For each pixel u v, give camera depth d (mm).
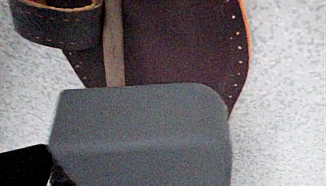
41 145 142
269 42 139
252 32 136
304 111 166
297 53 141
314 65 144
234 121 180
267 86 157
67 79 176
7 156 117
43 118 207
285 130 179
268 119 174
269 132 182
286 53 141
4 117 213
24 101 197
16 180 123
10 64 175
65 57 164
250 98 165
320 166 198
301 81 152
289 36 135
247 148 196
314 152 189
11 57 171
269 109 169
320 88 153
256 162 205
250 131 184
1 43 164
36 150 137
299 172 206
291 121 173
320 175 205
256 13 130
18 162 124
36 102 196
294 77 150
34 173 135
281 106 166
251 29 135
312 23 129
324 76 147
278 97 161
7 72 180
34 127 217
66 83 179
